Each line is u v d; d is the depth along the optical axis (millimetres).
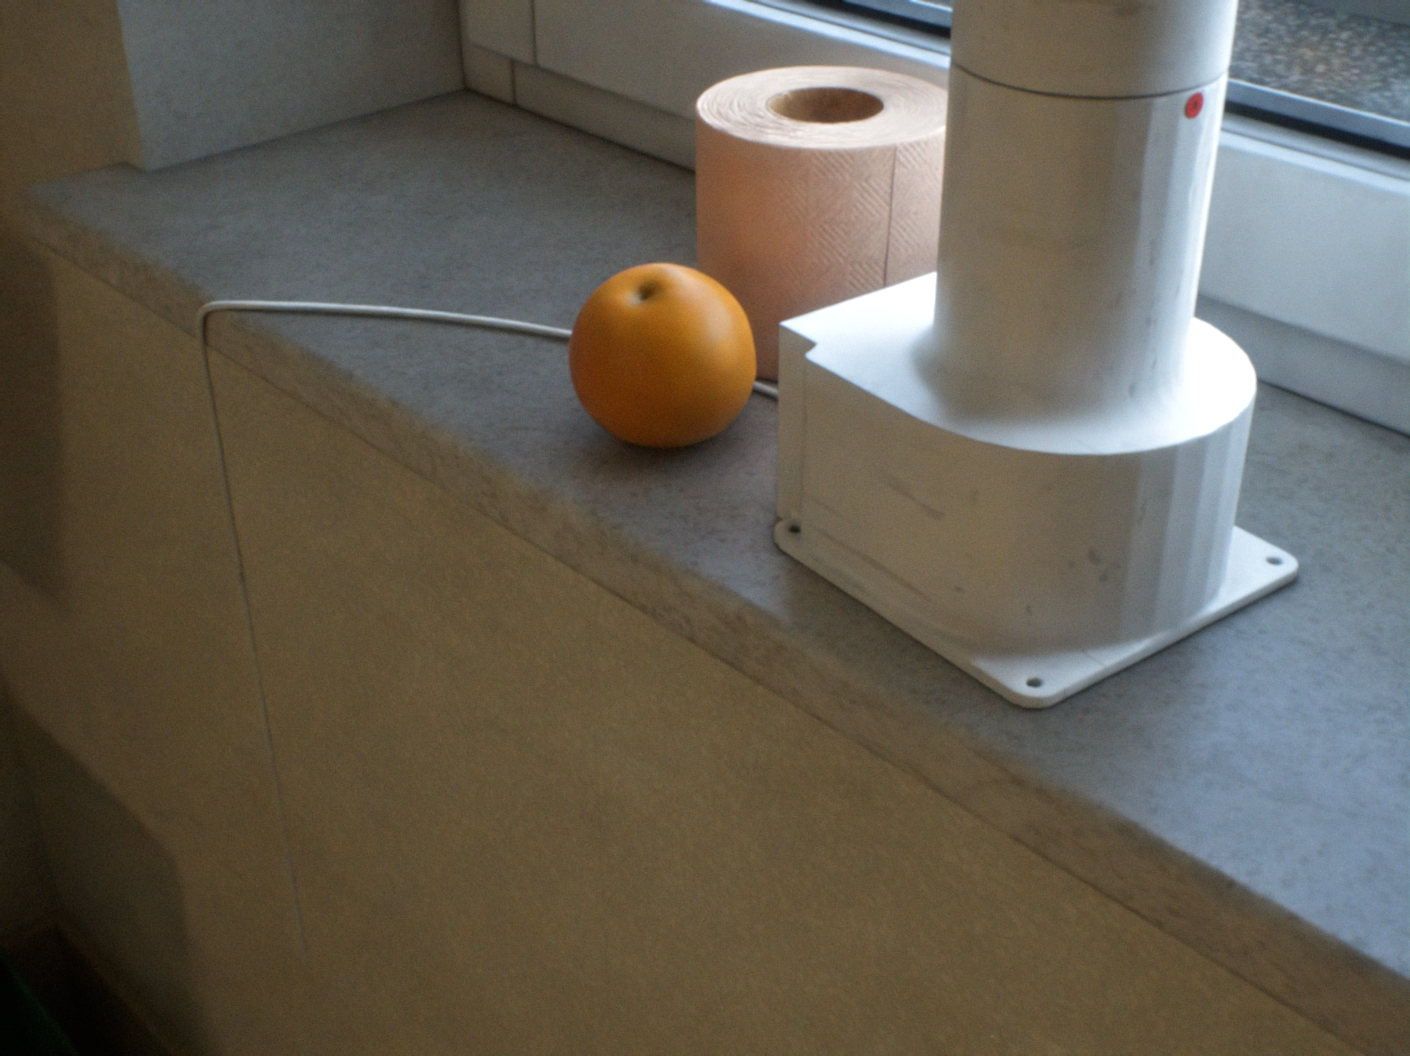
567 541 659
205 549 1084
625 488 661
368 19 1012
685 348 646
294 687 1059
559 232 876
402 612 917
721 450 685
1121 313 526
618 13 908
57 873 1630
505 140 993
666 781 785
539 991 959
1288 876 480
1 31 1030
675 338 645
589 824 851
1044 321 529
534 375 742
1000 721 539
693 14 867
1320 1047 554
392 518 888
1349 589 599
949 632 569
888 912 697
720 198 712
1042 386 539
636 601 639
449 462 702
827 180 685
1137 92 492
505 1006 999
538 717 850
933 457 545
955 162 531
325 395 760
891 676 559
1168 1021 601
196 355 992
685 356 646
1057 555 543
